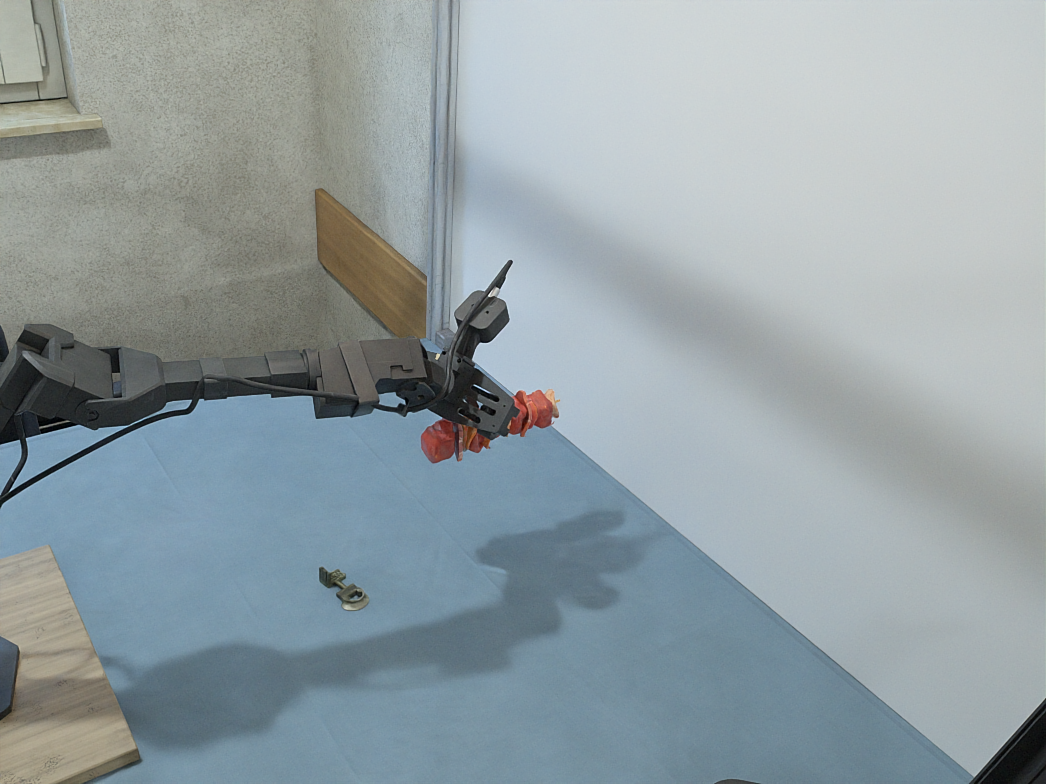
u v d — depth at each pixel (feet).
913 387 3.307
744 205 3.725
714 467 4.225
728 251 3.850
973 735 3.451
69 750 3.283
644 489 4.670
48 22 6.663
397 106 6.420
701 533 4.403
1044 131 2.750
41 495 4.465
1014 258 2.911
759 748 3.542
